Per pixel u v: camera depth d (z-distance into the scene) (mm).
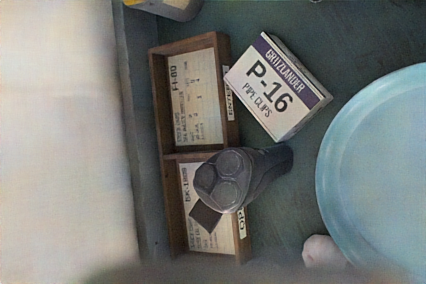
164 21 551
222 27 499
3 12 392
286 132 419
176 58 537
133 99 507
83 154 464
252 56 434
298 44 444
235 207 338
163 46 512
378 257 407
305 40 439
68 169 444
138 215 516
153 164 531
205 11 511
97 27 496
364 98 390
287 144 462
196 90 522
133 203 529
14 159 391
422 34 374
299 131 452
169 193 538
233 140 483
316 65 434
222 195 336
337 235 413
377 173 402
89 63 481
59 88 442
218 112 505
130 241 519
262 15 466
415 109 377
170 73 545
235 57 492
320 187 418
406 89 379
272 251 486
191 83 526
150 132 531
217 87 503
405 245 393
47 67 430
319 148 441
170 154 535
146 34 538
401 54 386
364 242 414
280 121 422
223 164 340
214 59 502
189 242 552
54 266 420
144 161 516
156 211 529
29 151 405
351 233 418
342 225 420
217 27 503
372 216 409
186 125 537
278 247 480
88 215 463
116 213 501
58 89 440
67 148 445
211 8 505
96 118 484
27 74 409
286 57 412
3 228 376
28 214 399
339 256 405
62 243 431
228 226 512
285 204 470
